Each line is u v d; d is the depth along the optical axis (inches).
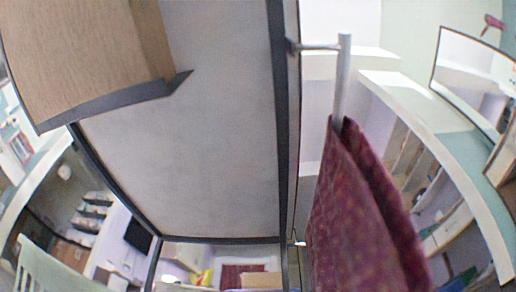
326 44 7.90
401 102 47.27
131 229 92.52
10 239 35.92
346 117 10.75
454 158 26.73
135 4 6.06
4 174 23.36
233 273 218.95
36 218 60.68
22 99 7.77
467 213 22.50
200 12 9.65
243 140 16.07
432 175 53.70
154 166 18.48
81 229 99.53
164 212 24.64
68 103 8.61
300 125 14.82
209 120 14.84
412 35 52.38
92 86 8.07
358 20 73.84
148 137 16.01
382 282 4.46
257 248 250.72
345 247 7.86
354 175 7.56
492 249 11.11
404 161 68.36
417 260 4.18
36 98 7.98
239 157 17.33
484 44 18.43
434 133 34.10
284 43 9.85
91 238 94.47
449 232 27.59
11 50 4.85
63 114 8.97
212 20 10.02
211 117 14.66
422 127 38.11
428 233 35.67
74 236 94.32
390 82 60.11
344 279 7.08
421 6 40.12
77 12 5.24
